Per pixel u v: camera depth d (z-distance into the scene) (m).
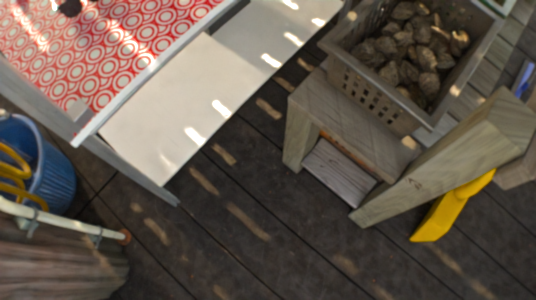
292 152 1.310
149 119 1.350
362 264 1.375
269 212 1.455
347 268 1.371
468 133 0.523
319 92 0.943
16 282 0.678
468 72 0.749
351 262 1.378
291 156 1.360
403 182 0.832
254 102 1.621
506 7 0.825
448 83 0.824
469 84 0.959
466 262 1.360
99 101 0.663
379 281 1.349
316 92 0.943
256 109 1.609
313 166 1.310
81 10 0.739
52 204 1.305
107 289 1.240
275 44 1.460
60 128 0.585
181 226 1.434
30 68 0.698
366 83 0.802
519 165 0.456
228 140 1.560
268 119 1.592
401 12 0.925
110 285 1.231
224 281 1.359
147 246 1.405
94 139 0.711
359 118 0.917
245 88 1.390
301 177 1.501
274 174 1.507
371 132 0.903
